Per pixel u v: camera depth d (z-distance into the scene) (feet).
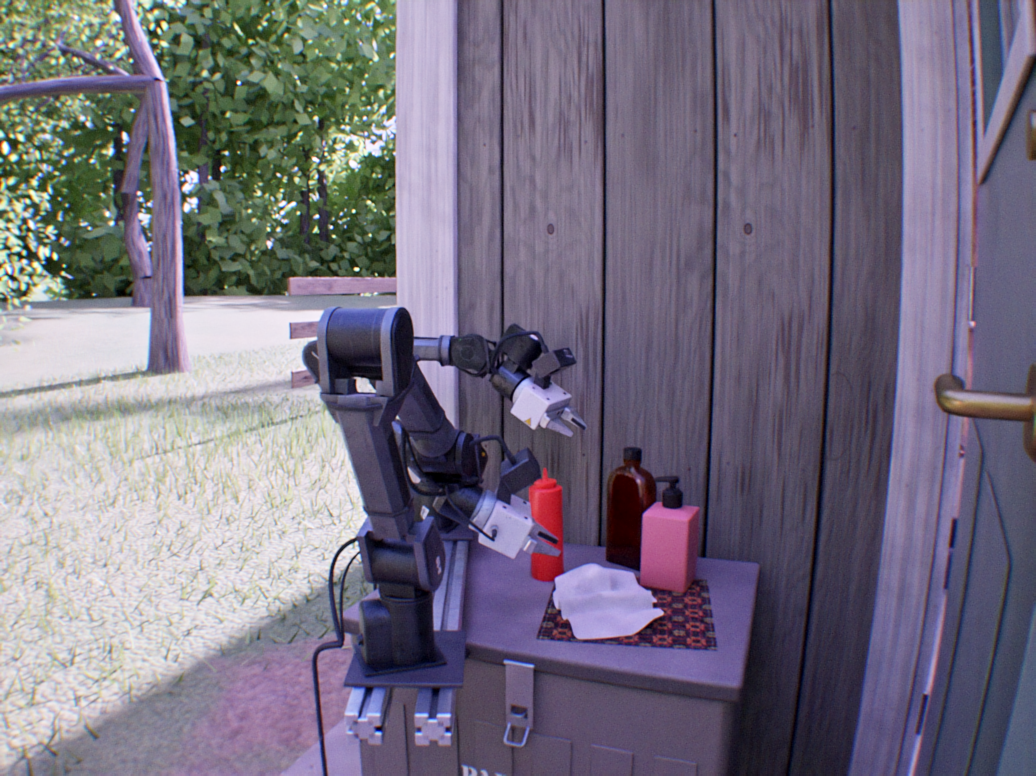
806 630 4.362
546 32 4.454
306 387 24.262
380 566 2.780
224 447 14.684
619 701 3.139
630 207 4.404
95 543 9.308
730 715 2.989
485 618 3.590
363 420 2.402
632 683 3.072
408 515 2.681
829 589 4.227
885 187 3.869
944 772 2.058
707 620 3.517
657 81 4.252
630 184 4.387
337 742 5.232
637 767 3.145
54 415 17.399
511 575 4.142
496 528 3.205
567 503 4.771
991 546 1.858
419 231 4.852
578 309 4.596
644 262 4.414
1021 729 1.165
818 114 3.950
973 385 3.477
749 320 4.232
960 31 3.570
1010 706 1.206
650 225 4.374
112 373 24.971
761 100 4.054
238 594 7.977
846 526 4.155
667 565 3.871
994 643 1.546
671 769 3.073
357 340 2.391
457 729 3.456
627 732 3.143
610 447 4.625
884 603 4.052
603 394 4.666
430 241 4.831
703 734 3.016
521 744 3.209
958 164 3.676
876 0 3.745
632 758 3.136
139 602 7.575
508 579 4.084
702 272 4.297
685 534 3.808
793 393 4.187
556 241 4.595
